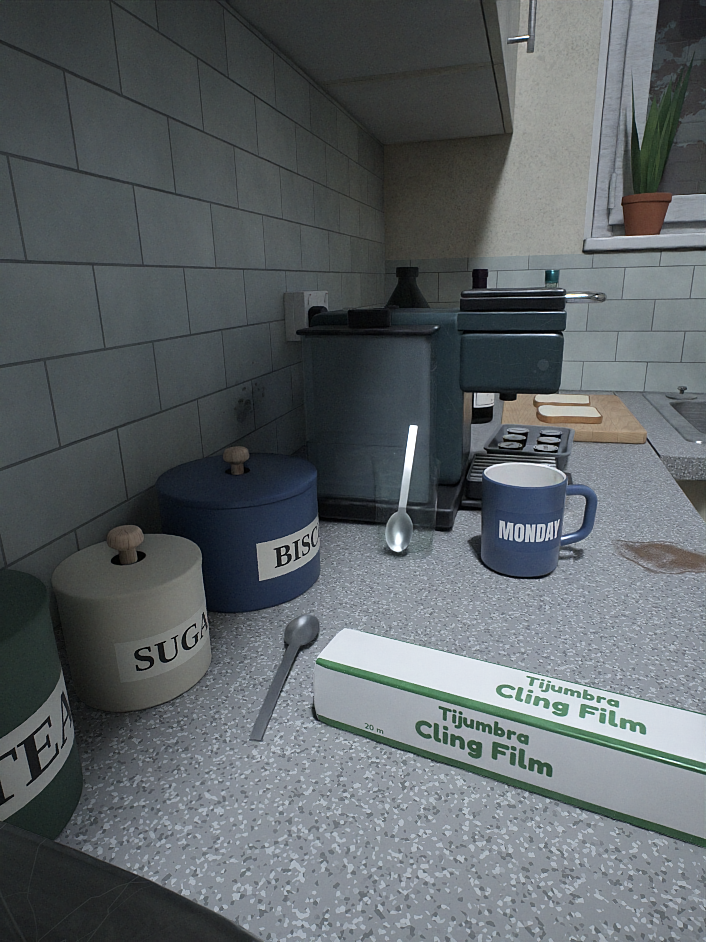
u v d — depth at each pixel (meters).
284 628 0.504
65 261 0.497
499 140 1.421
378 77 0.999
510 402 1.297
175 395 0.665
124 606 0.384
